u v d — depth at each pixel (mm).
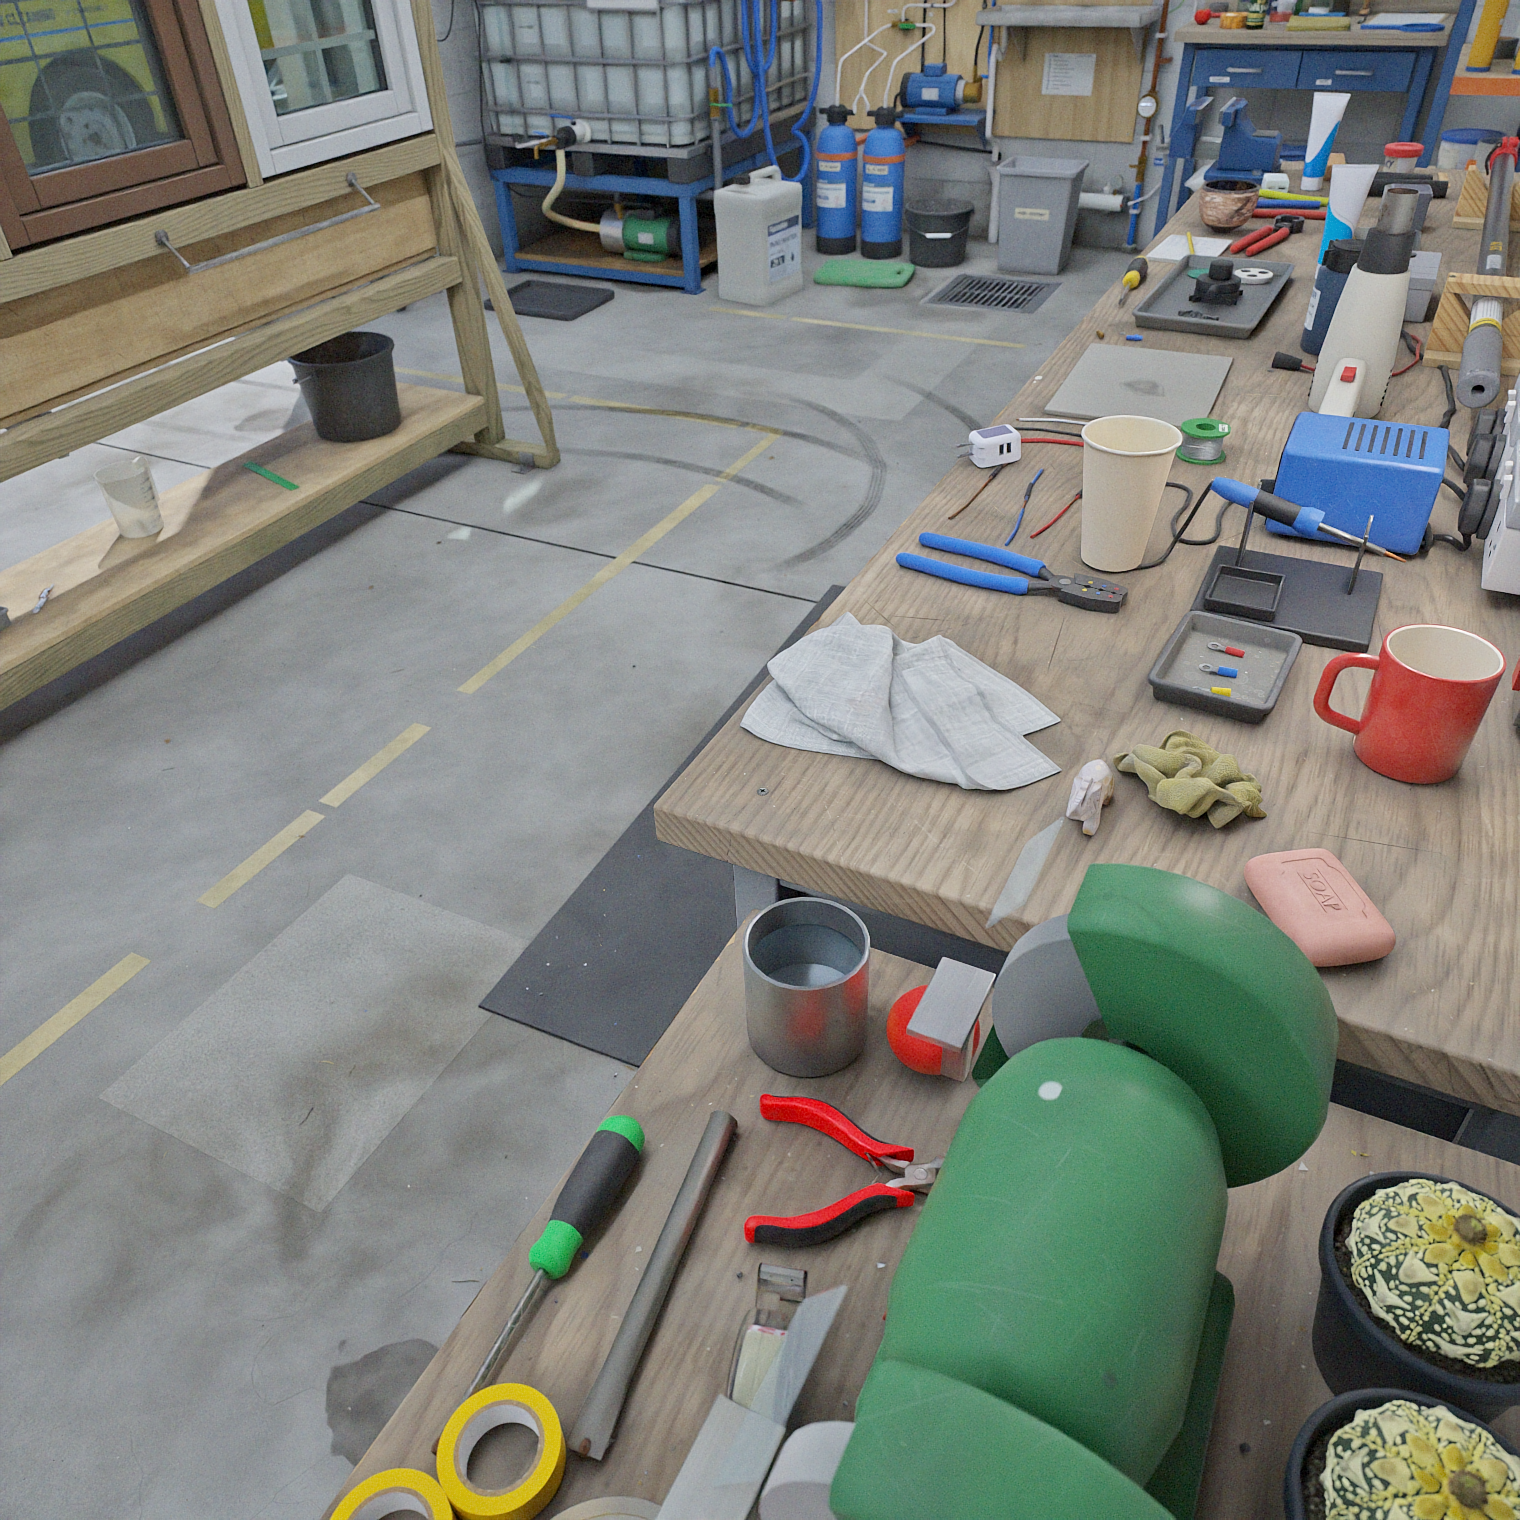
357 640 2864
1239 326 1661
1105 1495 376
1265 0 4159
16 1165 1733
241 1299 1557
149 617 2733
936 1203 518
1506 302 1753
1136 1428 443
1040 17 4639
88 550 2849
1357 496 1146
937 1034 660
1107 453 1085
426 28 3024
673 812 903
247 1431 1427
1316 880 778
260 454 3277
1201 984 554
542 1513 570
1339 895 768
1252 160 2391
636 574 3075
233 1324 1531
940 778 909
